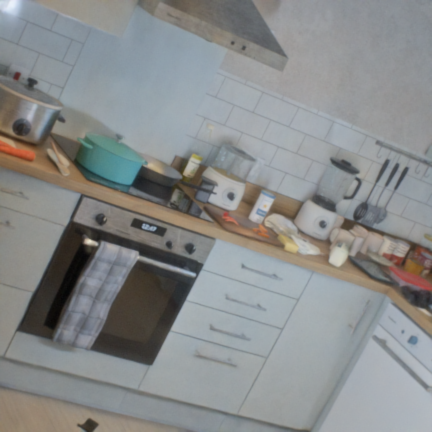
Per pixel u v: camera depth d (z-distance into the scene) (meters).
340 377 5.393
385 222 5.882
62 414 4.804
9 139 4.586
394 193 5.832
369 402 5.146
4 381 4.790
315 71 5.396
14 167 4.348
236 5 4.742
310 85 5.415
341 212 5.757
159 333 4.874
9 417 4.570
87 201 4.512
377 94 5.571
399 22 5.460
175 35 5.058
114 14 4.581
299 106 5.433
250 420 5.353
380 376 5.137
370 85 5.536
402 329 5.104
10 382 4.803
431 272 5.954
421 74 5.619
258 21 4.774
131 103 5.106
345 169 5.386
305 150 5.539
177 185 5.154
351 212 5.780
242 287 4.967
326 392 5.397
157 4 4.464
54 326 4.674
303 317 5.151
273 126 5.423
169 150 5.265
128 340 4.831
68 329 4.614
